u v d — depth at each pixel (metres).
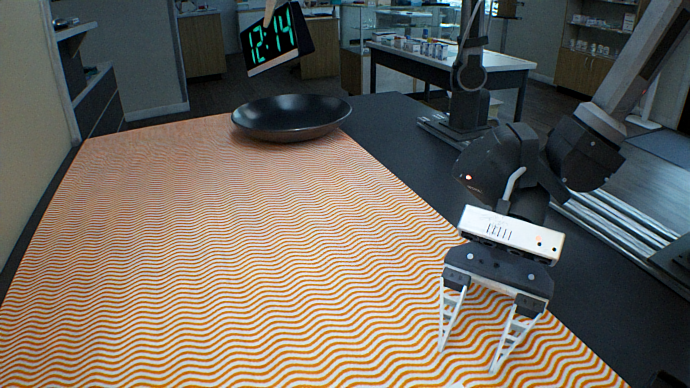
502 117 3.408
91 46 3.122
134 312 0.404
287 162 0.749
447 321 0.393
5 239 0.482
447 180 0.674
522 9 4.718
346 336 0.380
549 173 0.359
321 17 4.679
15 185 0.546
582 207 0.573
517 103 2.002
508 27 5.037
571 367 0.329
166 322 0.393
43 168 0.677
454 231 0.537
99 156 0.808
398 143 0.827
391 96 1.158
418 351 0.361
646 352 0.332
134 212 0.594
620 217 0.520
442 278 0.358
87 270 0.464
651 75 0.290
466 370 0.338
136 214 0.589
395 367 0.346
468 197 0.621
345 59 3.719
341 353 0.362
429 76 1.974
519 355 0.348
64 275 0.453
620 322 0.372
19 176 0.565
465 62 0.739
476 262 0.353
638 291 0.410
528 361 0.341
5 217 0.495
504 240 0.313
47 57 0.758
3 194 0.500
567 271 0.453
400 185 0.658
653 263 0.419
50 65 0.775
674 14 0.261
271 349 0.366
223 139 0.868
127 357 0.348
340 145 0.819
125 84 3.414
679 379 0.285
